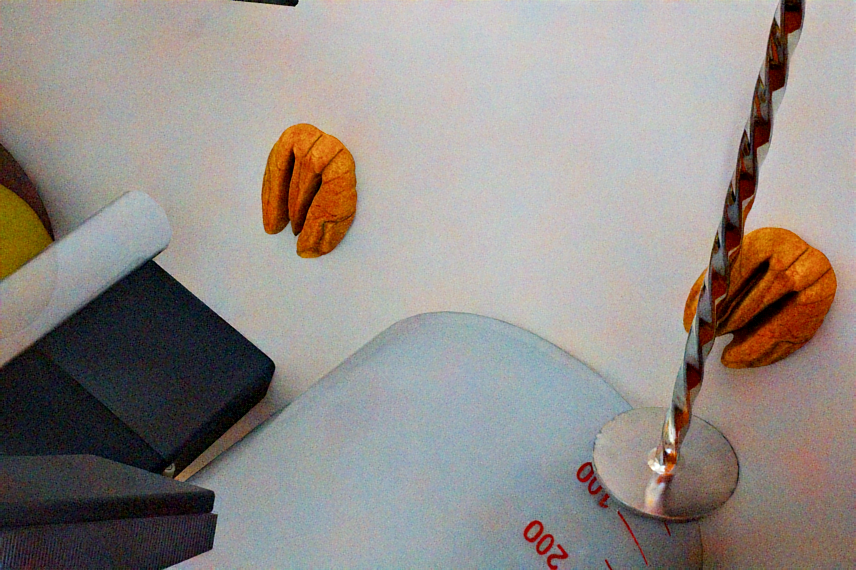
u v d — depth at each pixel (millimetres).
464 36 293
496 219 313
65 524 149
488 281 323
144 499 156
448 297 332
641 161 285
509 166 303
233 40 328
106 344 370
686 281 293
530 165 300
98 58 356
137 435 360
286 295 363
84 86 365
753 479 310
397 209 327
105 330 371
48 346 366
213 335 378
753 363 286
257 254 361
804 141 263
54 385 361
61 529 147
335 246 336
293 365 375
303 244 336
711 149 275
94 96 364
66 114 374
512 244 314
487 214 313
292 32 317
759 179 272
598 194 295
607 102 282
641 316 304
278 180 329
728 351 286
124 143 367
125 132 365
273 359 378
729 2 257
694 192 282
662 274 296
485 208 313
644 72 274
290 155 326
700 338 280
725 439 306
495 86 295
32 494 148
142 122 359
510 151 301
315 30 313
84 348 368
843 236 268
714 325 278
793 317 272
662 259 294
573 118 288
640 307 303
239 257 365
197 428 364
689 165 279
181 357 373
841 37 248
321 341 364
